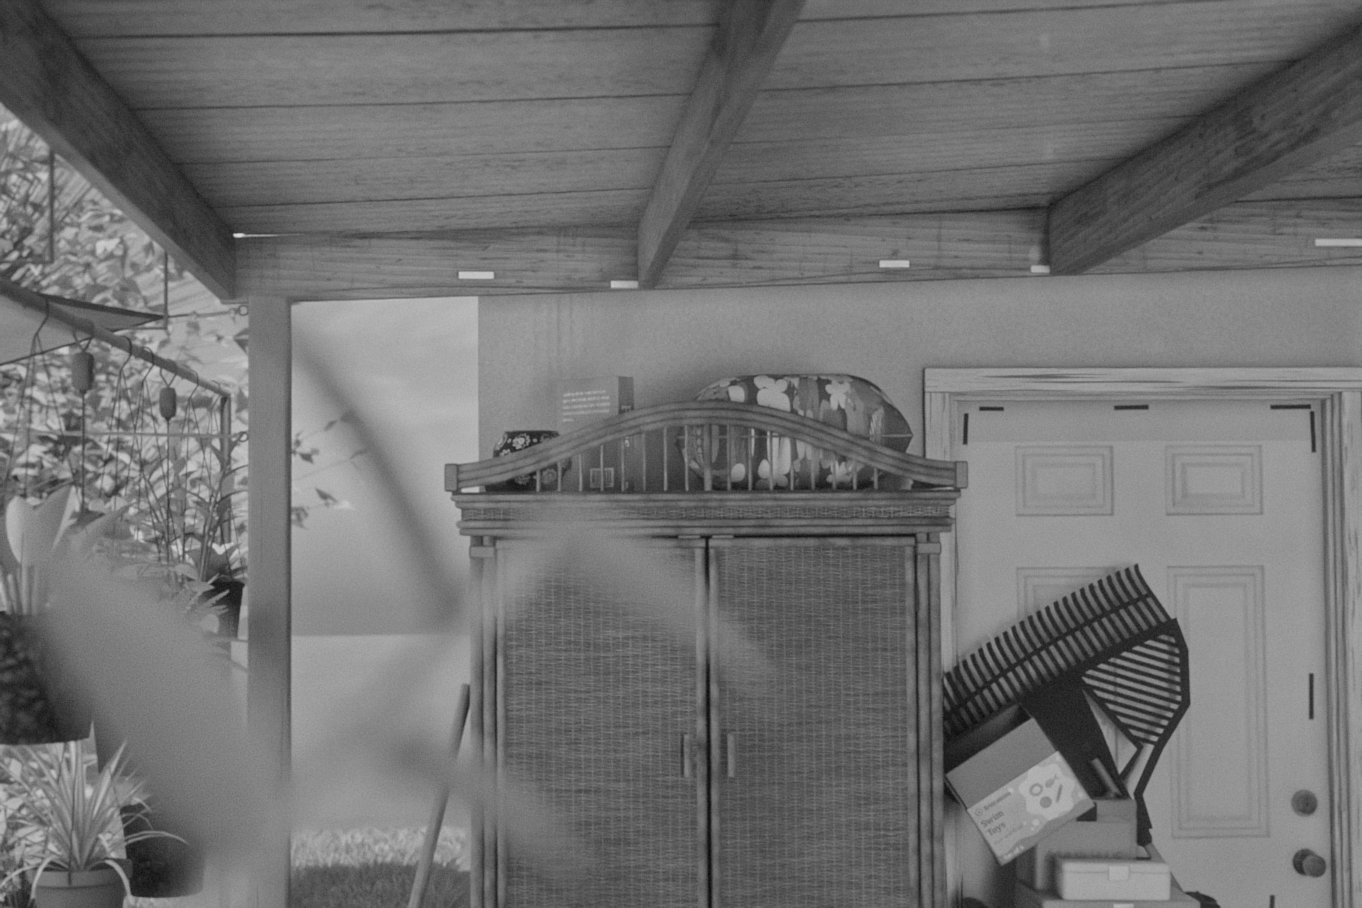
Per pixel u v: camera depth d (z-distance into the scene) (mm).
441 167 4002
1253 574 4994
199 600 4988
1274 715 4979
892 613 4339
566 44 3042
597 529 529
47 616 410
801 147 3923
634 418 4265
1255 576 4996
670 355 4852
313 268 4757
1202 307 4955
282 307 4644
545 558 4288
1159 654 4963
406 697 460
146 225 3697
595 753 4278
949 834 4840
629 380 4473
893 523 4310
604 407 4485
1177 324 4949
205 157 3859
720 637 555
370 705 455
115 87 3314
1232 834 4967
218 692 409
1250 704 4982
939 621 4339
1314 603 4997
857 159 4066
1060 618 4889
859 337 4889
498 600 487
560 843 508
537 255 4798
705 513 4293
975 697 4925
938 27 2987
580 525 523
